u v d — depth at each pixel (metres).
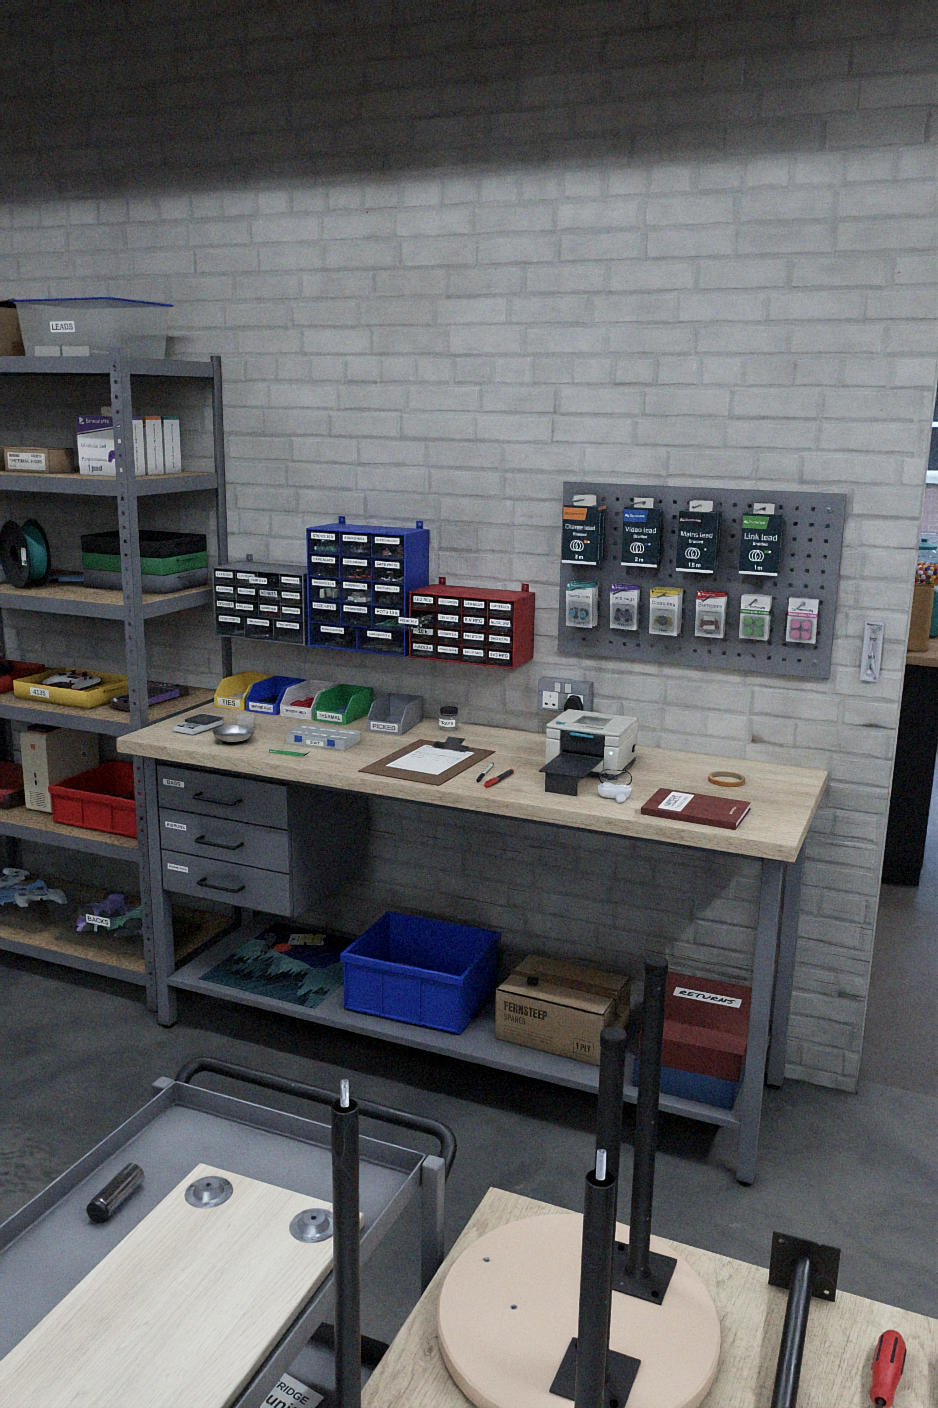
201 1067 1.682
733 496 2.873
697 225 2.780
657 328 2.869
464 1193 2.692
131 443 3.066
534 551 3.131
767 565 2.840
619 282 2.881
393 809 3.496
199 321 3.387
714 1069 2.738
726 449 2.870
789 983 3.035
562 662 3.171
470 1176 2.751
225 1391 1.145
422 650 3.217
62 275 3.545
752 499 2.857
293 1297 1.266
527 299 2.984
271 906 3.110
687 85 2.718
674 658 3.026
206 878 3.179
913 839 4.386
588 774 2.854
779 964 3.035
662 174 2.784
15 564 3.405
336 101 3.070
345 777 2.843
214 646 3.629
